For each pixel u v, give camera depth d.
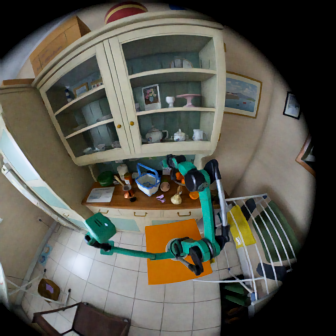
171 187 0.732
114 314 0.449
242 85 0.249
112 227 0.235
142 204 0.666
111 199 0.764
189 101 0.382
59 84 0.351
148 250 0.499
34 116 0.354
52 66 0.198
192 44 0.158
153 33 0.120
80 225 1.220
